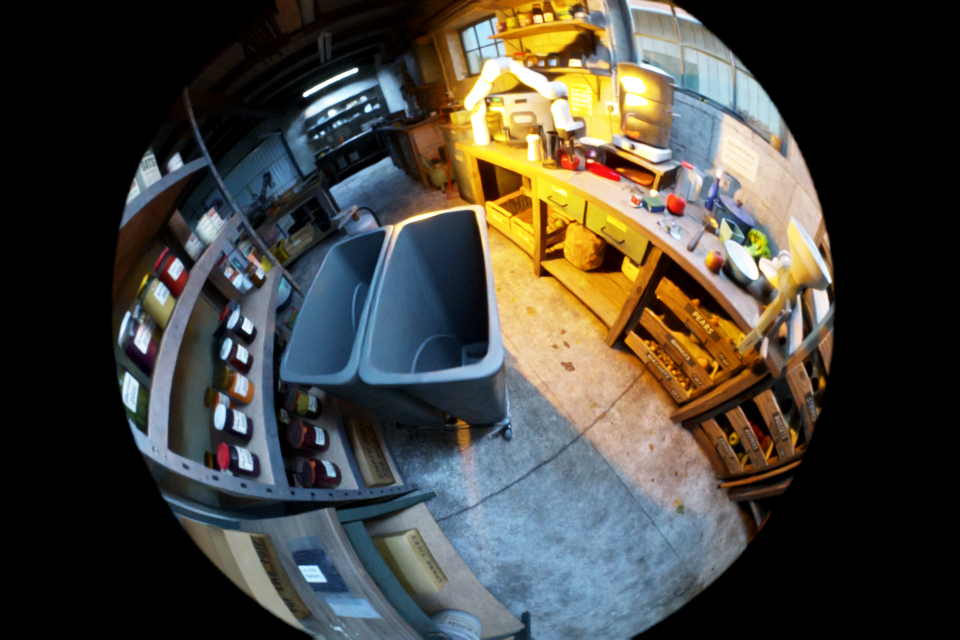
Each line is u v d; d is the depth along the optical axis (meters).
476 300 0.982
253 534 0.168
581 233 1.177
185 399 0.299
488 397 0.573
